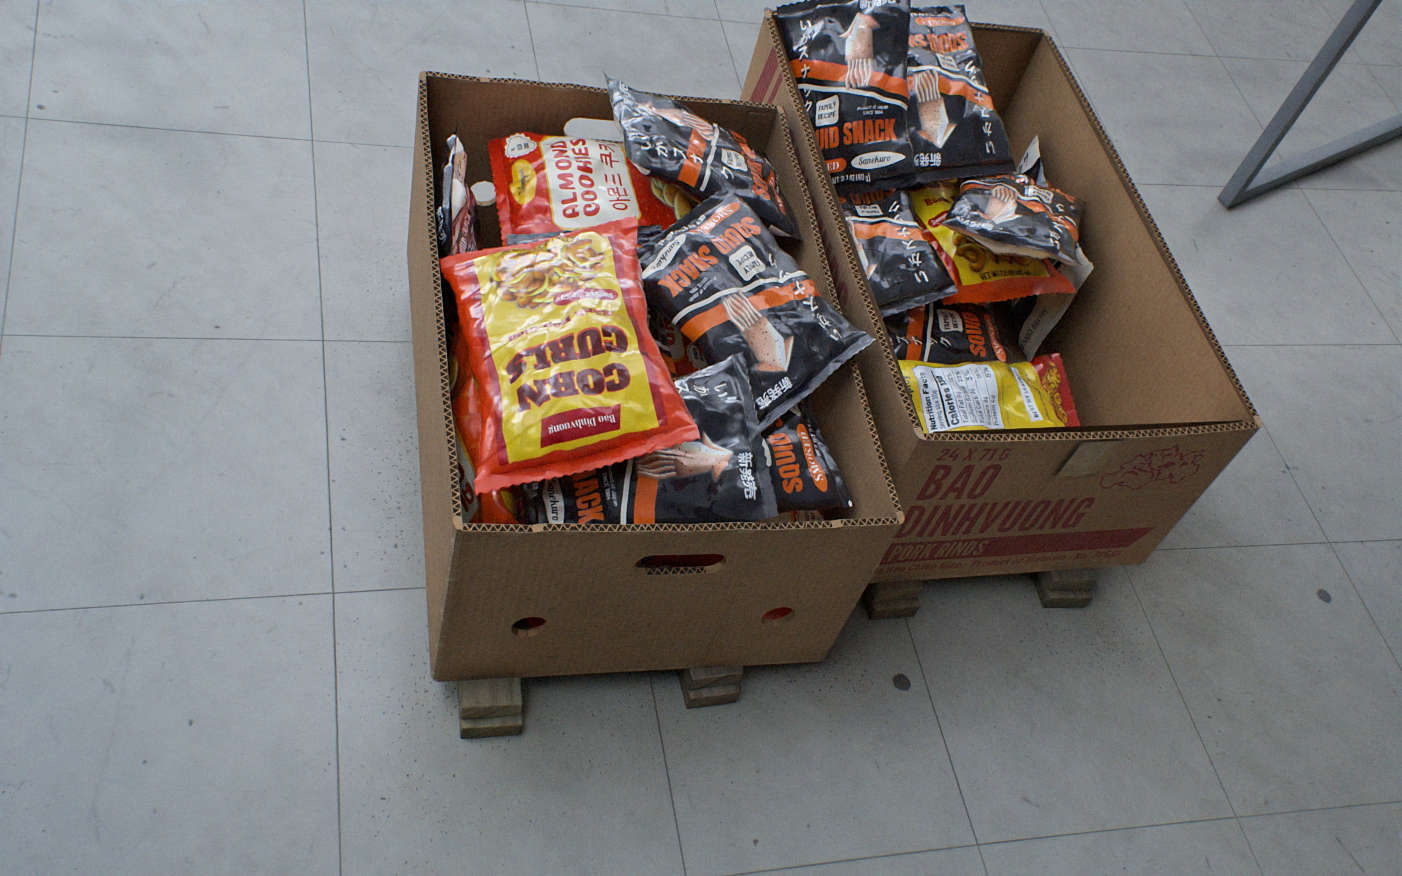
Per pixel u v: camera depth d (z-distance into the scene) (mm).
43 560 1224
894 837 1270
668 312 1226
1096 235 1556
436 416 1146
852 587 1210
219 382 1384
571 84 1378
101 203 1485
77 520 1255
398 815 1164
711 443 1133
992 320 1517
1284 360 1846
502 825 1181
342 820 1150
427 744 1207
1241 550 1611
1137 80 2179
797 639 1267
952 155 1506
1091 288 1566
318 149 1620
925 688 1379
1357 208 2107
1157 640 1496
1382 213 2115
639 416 1066
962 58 1552
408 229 1472
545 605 1130
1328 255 2016
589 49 1872
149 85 1610
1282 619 1562
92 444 1306
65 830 1095
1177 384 1427
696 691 1283
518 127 1399
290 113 1644
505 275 1168
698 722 1289
